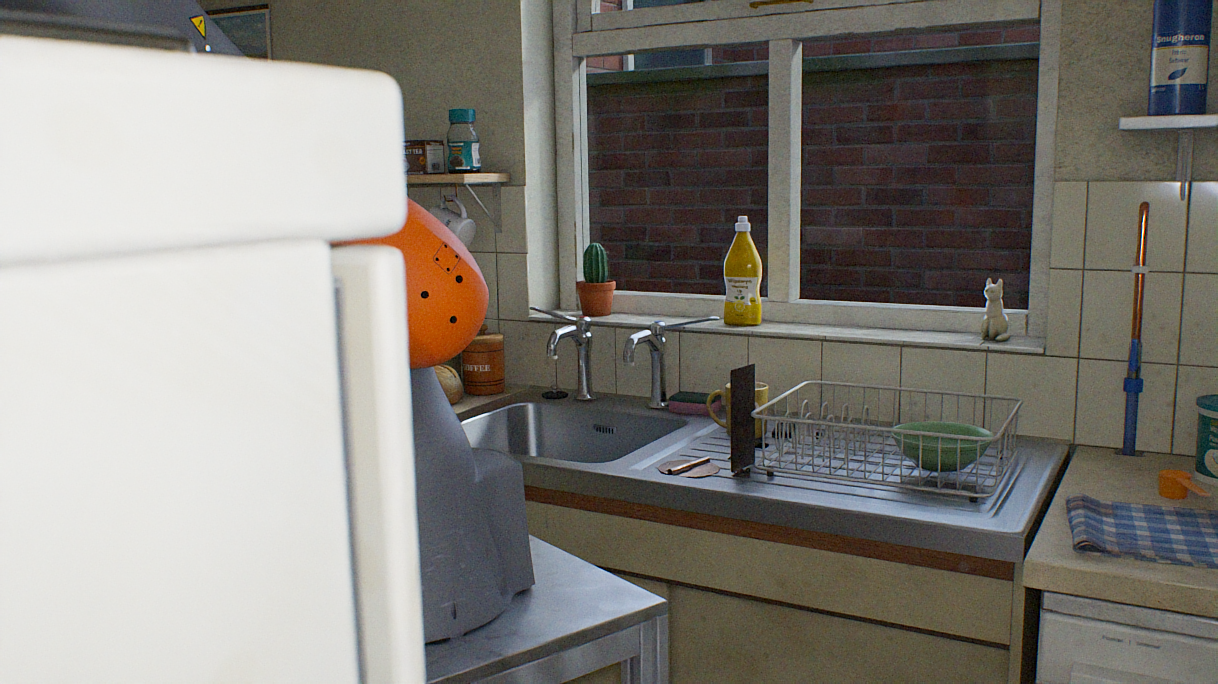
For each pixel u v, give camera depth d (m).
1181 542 1.334
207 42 0.908
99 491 0.174
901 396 1.975
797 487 1.641
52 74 0.162
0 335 0.157
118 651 0.179
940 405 1.941
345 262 0.240
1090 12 1.723
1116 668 1.312
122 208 0.174
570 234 2.442
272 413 0.206
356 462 0.248
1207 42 1.564
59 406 0.167
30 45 0.160
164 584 0.186
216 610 0.197
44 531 0.166
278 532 0.209
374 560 0.250
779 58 2.128
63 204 0.165
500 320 2.417
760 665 1.681
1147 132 1.708
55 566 0.168
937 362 1.932
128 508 0.179
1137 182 1.721
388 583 0.249
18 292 0.159
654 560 1.721
